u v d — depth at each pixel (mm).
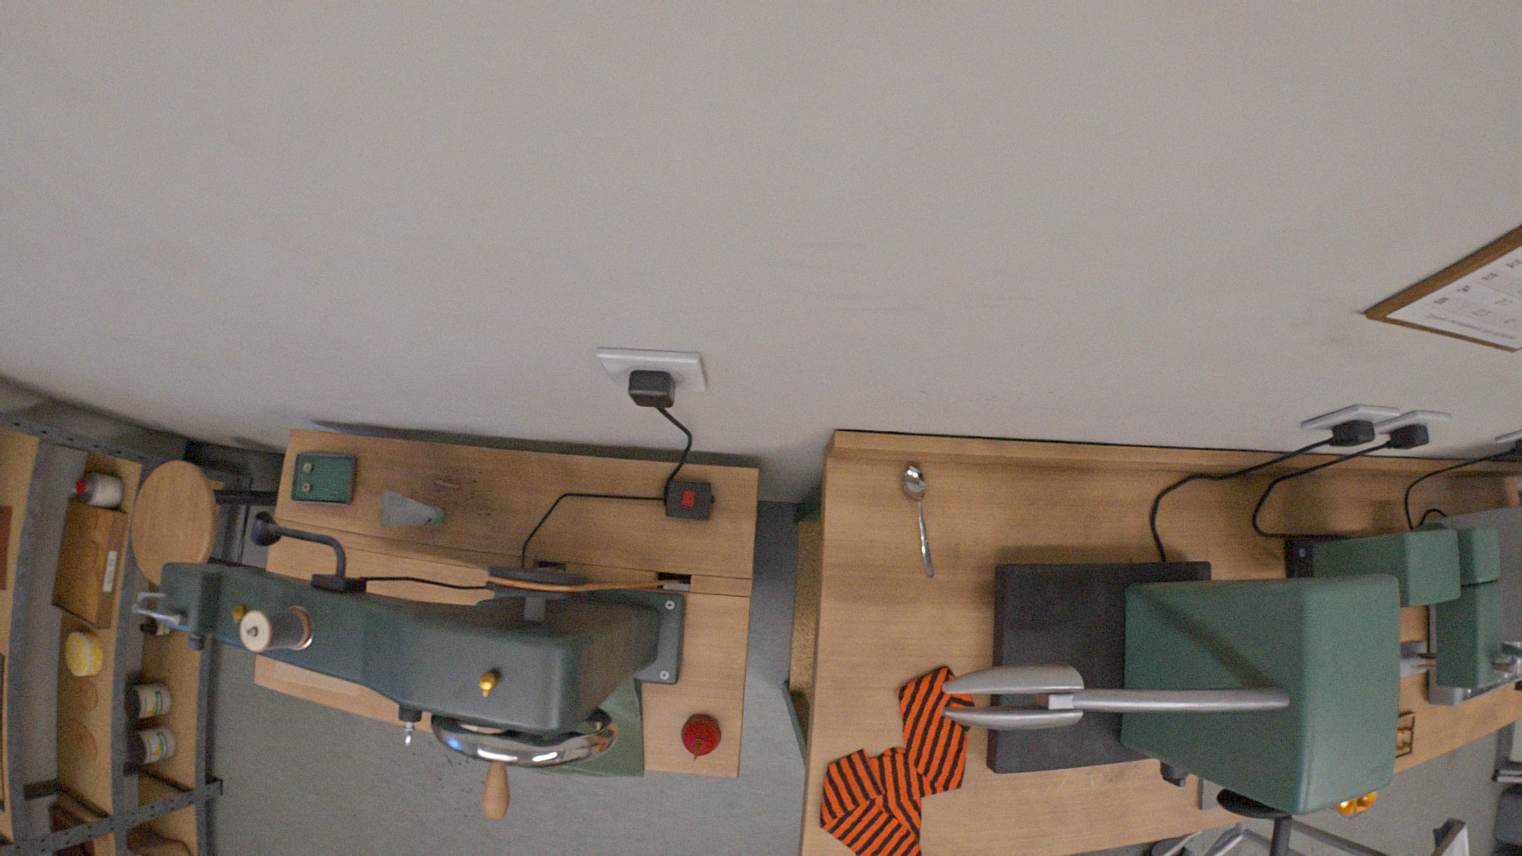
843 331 400
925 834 589
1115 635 604
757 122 209
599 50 177
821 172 236
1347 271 236
